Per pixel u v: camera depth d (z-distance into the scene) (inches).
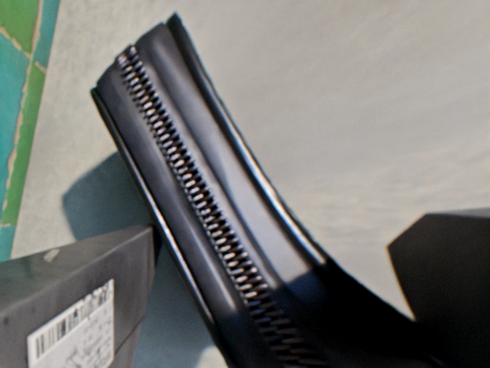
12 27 6.29
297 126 5.26
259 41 5.50
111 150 6.90
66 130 7.48
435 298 2.87
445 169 4.84
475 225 2.75
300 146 5.24
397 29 5.02
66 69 7.37
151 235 3.89
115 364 3.02
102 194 7.08
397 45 5.01
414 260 3.08
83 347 2.30
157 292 6.55
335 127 5.11
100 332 2.58
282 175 5.33
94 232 7.25
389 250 3.36
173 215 3.55
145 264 3.74
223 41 5.72
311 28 5.28
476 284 2.65
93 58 6.99
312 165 5.18
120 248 2.90
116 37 6.68
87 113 7.16
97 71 6.96
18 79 6.86
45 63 7.47
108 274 2.68
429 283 2.93
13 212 8.14
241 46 5.60
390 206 4.95
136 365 6.91
